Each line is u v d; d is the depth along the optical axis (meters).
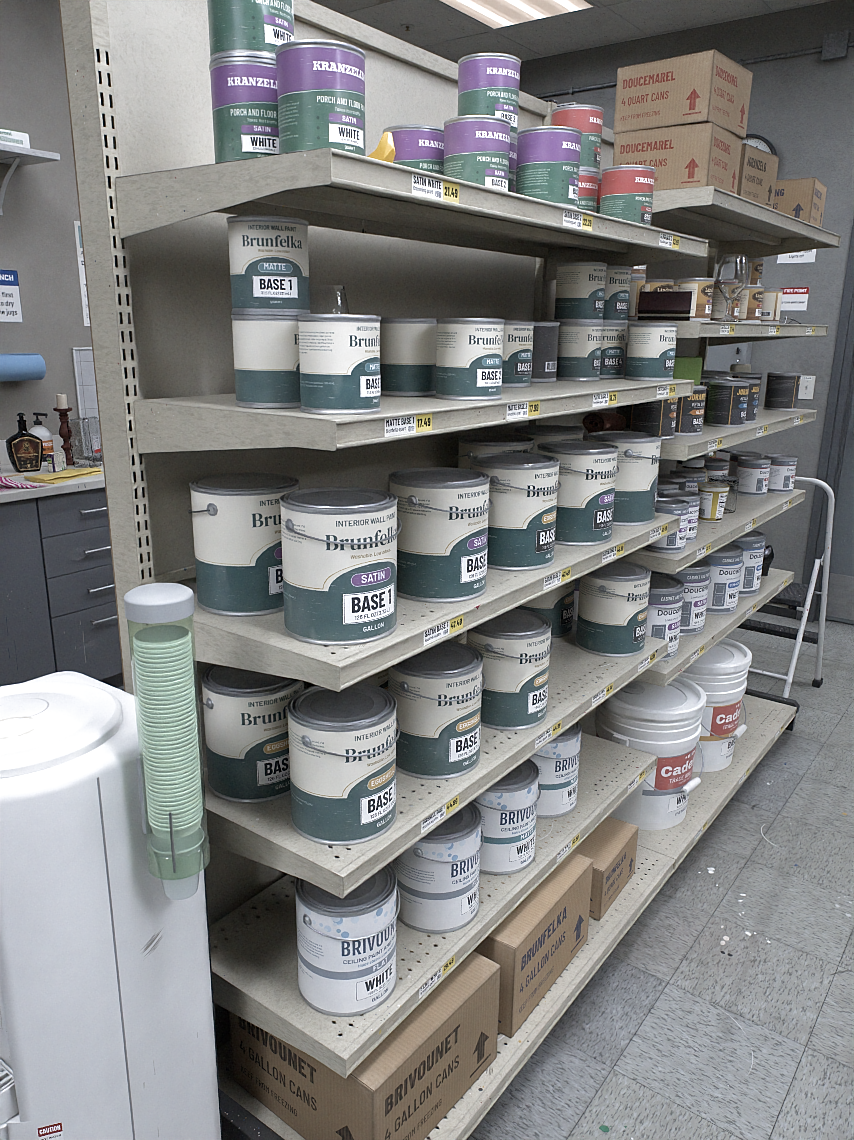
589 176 1.790
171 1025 1.288
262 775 1.392
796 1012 1.942
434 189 1.123
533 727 1.683
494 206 1.239
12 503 3.012
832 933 2.196
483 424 1.307
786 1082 1.761
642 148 1.984
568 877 1.857
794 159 4.121
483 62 1.430
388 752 1.298
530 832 1.762
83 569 3.279
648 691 2.465
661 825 2.418
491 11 4.075
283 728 1.392
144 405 1.257
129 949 1.197
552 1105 1.701
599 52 4.554
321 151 0.967
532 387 1.661
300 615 1.208
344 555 1.167
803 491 3.029
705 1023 1.906
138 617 1.036
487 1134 1.638
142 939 1.213
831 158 4.030
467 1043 1.552
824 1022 1.915
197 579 1.347
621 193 1.730
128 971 1.203
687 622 2.453
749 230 2.645
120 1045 1.215
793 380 2.893
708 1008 1.948
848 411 4.252
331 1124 1.427
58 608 3.224
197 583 1.350
